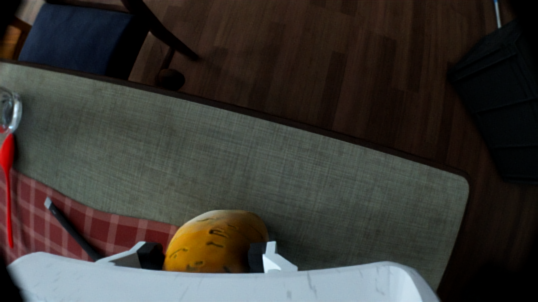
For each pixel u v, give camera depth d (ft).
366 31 3.191
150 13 1.910
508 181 2.920
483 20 3.144
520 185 3.048
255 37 3.227
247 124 0.756
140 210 0.758
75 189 0.767
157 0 3.288
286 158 0.750
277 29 3.223
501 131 2.660
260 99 3.202
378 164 0.742
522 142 2.337
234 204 0.750
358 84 3.174
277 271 0.367
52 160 0.773
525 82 1.868
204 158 0.756
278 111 3.192
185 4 3.272
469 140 3.106
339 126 3.166
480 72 2.492
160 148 0.761
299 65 3.201
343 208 0.741
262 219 0.747
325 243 0.740
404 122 3.144
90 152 0.768
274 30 3.223
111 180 0.763
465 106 3.121
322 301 0.254
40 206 0.768
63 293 0.251
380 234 0.735
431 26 3.167
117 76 1.822
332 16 3.209
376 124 3.154
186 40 3.253
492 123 2.767
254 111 0.759
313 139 0.749
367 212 0.739
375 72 3.172
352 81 3.177
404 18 3.182
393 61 3.170
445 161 3.111
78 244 0.759
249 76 3.214
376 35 3.185
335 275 0.300
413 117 3.142
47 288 0.252
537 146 2.083
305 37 3.210
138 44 1.970
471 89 2.828
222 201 0.751
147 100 0.767
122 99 0.770
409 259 0.730
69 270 0.310
